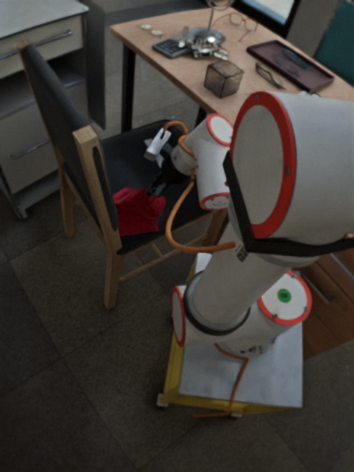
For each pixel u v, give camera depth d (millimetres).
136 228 974
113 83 2123
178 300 598
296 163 200
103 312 1314
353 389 1261
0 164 1132
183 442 1092
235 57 1093
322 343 1031
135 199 909
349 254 778
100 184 663
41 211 1523
